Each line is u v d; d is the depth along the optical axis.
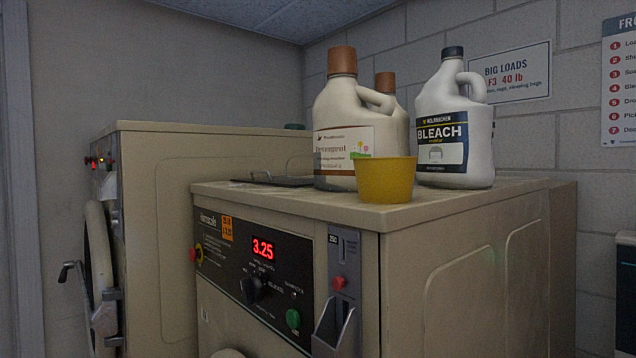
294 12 1.663
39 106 1.262
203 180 0.888
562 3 1.053
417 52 1.474
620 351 0.849
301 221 0.479
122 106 1.451
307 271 0.467
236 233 0.646
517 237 0.645
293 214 0.487
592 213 1.016
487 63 1.237
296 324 0.482
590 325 1.030
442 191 0.538
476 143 0.549
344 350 0.379
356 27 1.757
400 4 1.537
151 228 0.805
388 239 0.360
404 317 0.384
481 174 0.547
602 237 0.999
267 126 1.968
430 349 0.419
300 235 0.479
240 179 0.850
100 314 0.792
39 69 1.261
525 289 0.686
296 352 0.502
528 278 0.699
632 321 0.826
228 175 0.938
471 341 0.505
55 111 1.295
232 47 1.805
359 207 0.383
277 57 2.009
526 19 1.134
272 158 1.044
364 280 0.385
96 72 1.385
